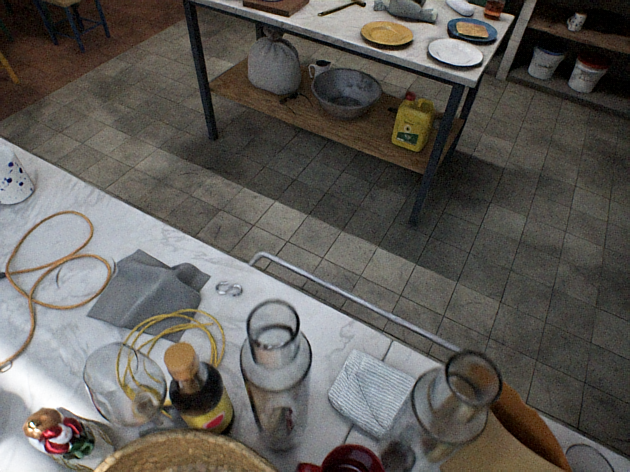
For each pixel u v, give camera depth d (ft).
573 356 5.608
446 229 6.956
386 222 6.988
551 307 6.088
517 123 9.001
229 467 1.873
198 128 8.329
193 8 6.248
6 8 10.917
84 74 9.394
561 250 6.819
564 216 7.288
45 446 1.634
